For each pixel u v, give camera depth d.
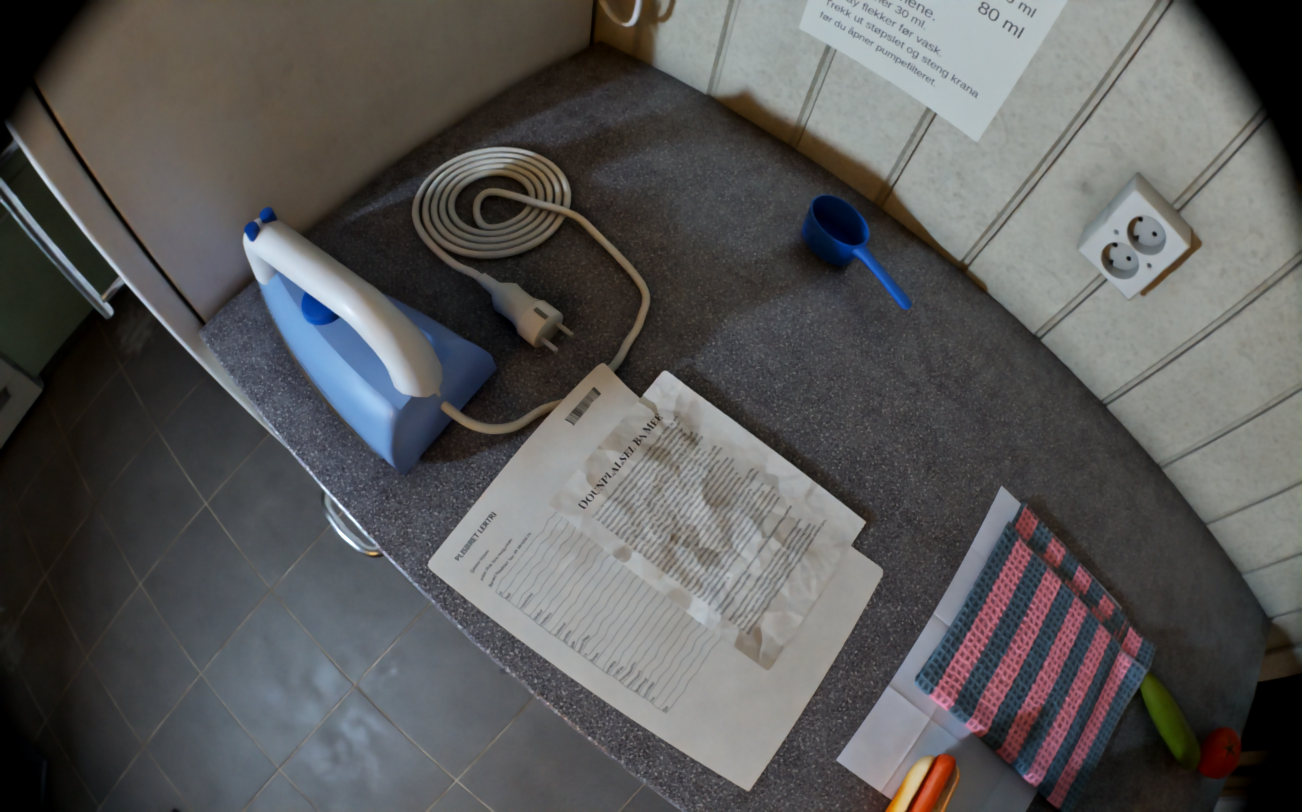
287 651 1.211
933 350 0.575
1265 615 0.514
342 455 0.478
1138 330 0.488
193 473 1.321
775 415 0.530
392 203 0.572
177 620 1.189
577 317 0.544
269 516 1.314
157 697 1.110
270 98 0.405
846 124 0.583
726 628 0.462
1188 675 0.476
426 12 0.470
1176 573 0.520
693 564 0.477
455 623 0.444
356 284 0.372
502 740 1.208
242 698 1.154
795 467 0.510
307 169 0.502
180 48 0.295
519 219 0.569
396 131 0.566
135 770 1.025
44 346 1.219
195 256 0.450
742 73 0.617
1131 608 0.499
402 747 1.174
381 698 1.207
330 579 1.284
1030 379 0.580
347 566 1.299
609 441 0.505
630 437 0.508
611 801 1.183
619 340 0.540
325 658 1.220
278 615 1.237
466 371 0.455
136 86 0.284
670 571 0.473
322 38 0.402
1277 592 0.484
